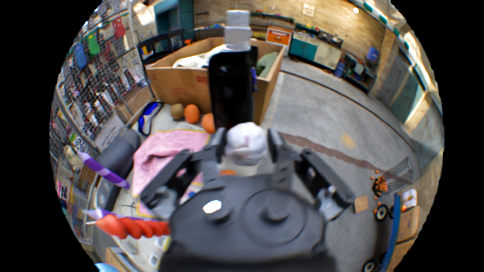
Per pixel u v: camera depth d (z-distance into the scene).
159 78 0.285
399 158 1.171
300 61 2.960
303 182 0.091
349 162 1.128
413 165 1.015
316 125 1.428
